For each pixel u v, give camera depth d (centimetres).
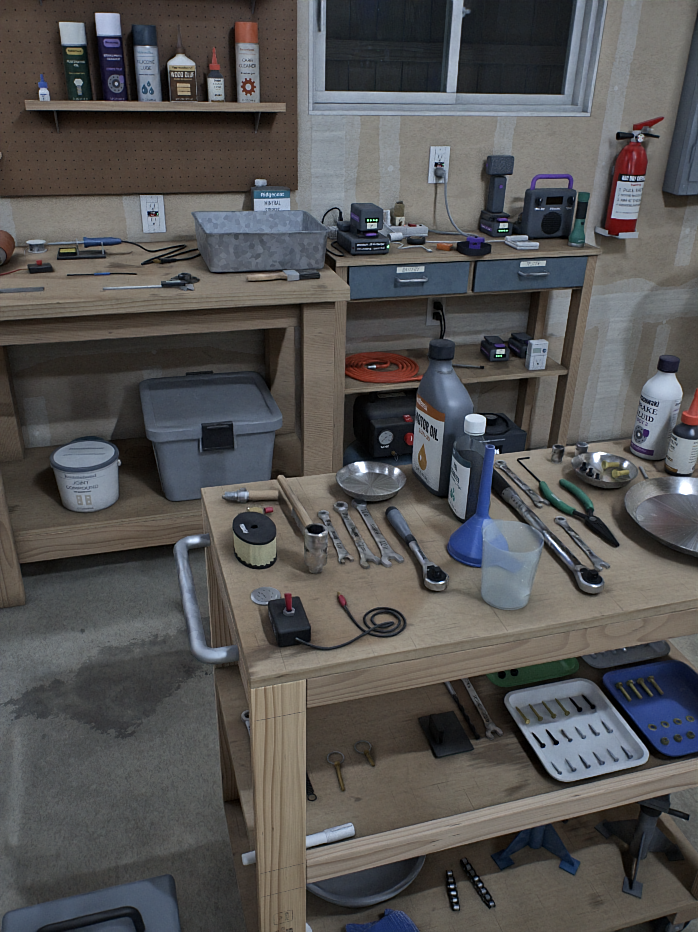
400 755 124.0
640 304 318.1
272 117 246.4
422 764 122.6
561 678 140.2
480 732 128.6
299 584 103.7
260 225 246.4
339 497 123.9
